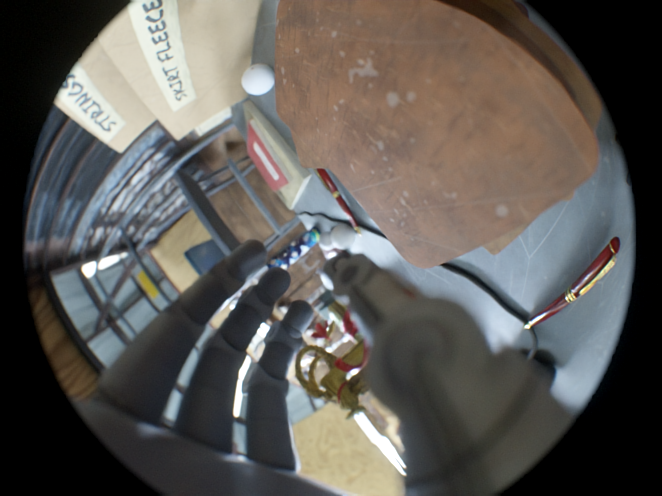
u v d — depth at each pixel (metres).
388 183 0.090
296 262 1.820
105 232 0.444
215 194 1.439
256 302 0.077
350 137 0.089
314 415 2.139
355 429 1.617
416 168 0.068
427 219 0.081
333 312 0.311
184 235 1.339
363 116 0.071
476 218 0.055
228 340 0.057
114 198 0.366
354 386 0.200
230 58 0.122
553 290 0.050
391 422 1.489
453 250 0.076
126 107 0.071
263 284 0.082
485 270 0.114
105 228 0.436
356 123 0.078
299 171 0.277
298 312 0.083
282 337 0.074
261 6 0.059
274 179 0.389
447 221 0.070
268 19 0.075
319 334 0.299
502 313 0.112
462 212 0.060
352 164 0.104
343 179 0.124
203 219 0.592
